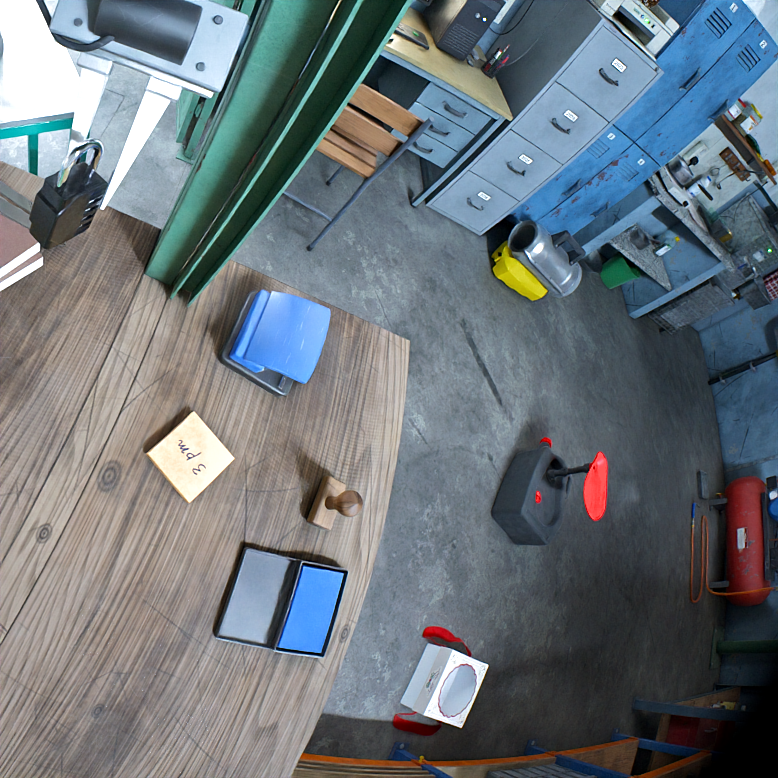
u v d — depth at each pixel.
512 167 1.397
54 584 0.359
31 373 0.492
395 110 1.105
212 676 0.293
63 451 0.442
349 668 0.795
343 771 0.485
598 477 0.719
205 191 0.395
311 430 0.448
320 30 0.229
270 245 1.724
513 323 1.480
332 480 0.395
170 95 0.298
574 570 0.754
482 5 1.191
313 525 0.382
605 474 0.705
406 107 1.590
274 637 0.307
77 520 0.399
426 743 0.540
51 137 2.022
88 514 0.403
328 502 0.376
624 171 1.100
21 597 0.350
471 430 1.223
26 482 0.422
